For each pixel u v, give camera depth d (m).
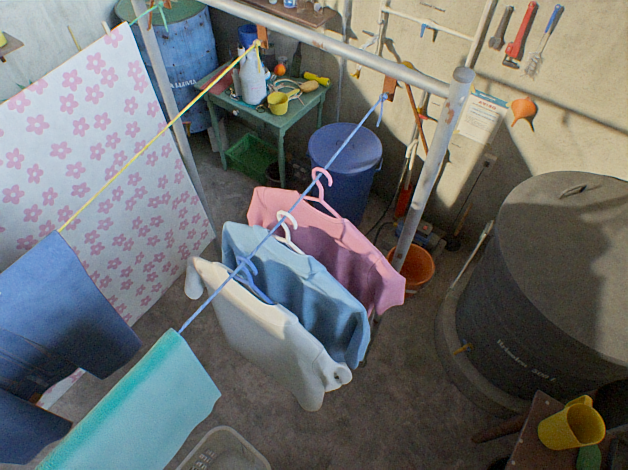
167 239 1.791
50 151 1.161
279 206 1.058
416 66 2.187
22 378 0.994
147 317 2.527
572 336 1.397
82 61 1.101
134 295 1.814
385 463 2.071
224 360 2.377
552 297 1.466
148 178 1.526
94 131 1.245
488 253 1.867
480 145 2.279
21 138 1.075
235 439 1.952
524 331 1.637
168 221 1.733
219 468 2.044
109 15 2.661
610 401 2.091
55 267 0.866
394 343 2.451
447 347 2.252
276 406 2.231
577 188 1.695
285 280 1.052
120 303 1.763
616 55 1.594
